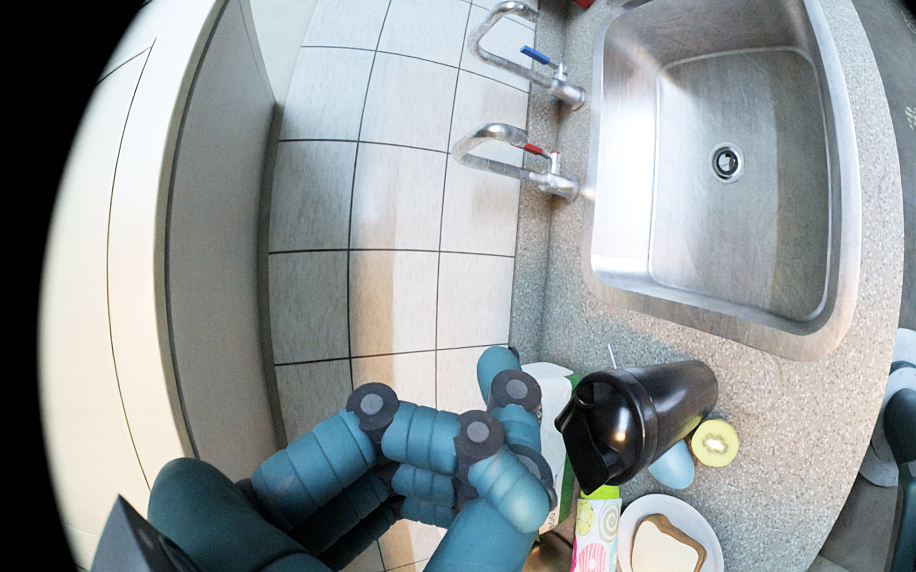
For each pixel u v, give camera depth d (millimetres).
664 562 360
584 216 501
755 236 392
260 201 298
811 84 228
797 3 128
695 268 497
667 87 470
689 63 412
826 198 272
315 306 383
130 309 67
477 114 447
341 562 89
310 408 407
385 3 288
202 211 133
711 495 336
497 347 133
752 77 318
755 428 289
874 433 469
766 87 303
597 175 466
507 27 417
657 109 501
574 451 234
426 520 113
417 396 516
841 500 184
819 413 220
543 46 460
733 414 314
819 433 219
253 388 292
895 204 114
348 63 301
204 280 153
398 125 382
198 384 141
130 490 65
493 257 539
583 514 440
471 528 76
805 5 107
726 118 387
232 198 195
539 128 510
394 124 378
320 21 242
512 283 575
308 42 248
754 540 276
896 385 404
